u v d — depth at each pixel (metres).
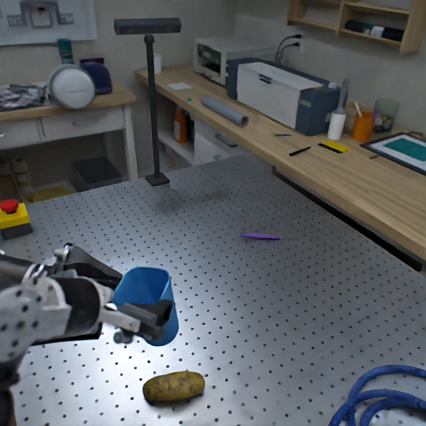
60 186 2.294
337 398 0.674
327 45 1.978
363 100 1.885
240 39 2.300
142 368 0.707
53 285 0.349
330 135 1.581
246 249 0.997
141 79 2.281
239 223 1.091
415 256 1.126
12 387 0.669
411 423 0.644
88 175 2.401
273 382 0.694
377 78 1.793
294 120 1.632
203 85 2.139
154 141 1.189
